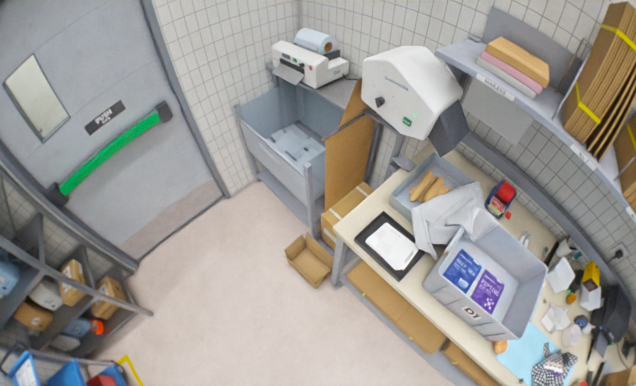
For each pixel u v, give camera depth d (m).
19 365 0.366
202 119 1.394
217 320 1.501
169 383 1.200
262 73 1.482
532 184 0.819
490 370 0.583
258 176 2.034
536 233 0.863
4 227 0.574
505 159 0.892
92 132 0.922
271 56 1.434
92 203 1.132
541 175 0.799
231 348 1.398
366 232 0.891
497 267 0.790
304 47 1.265
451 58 0.563
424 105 0.657
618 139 0.393
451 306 0.696
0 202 0.520
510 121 0.711
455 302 0.650
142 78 0.984
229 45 1.182
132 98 1.008
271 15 1.210
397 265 0.809
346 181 1.447
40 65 0.486
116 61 0.813
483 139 0.969
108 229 1.327
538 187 0.811
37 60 0.458
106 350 1.243
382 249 0.841
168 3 0.776
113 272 1.439
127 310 1.295
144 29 0.816
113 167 1.144
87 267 1.040
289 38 1.420
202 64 1.150
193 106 1.288
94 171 1.048
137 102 1.046
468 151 1.076
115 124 1.013
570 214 0.735
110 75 0.832
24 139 0.582
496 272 0.779
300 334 1.471
